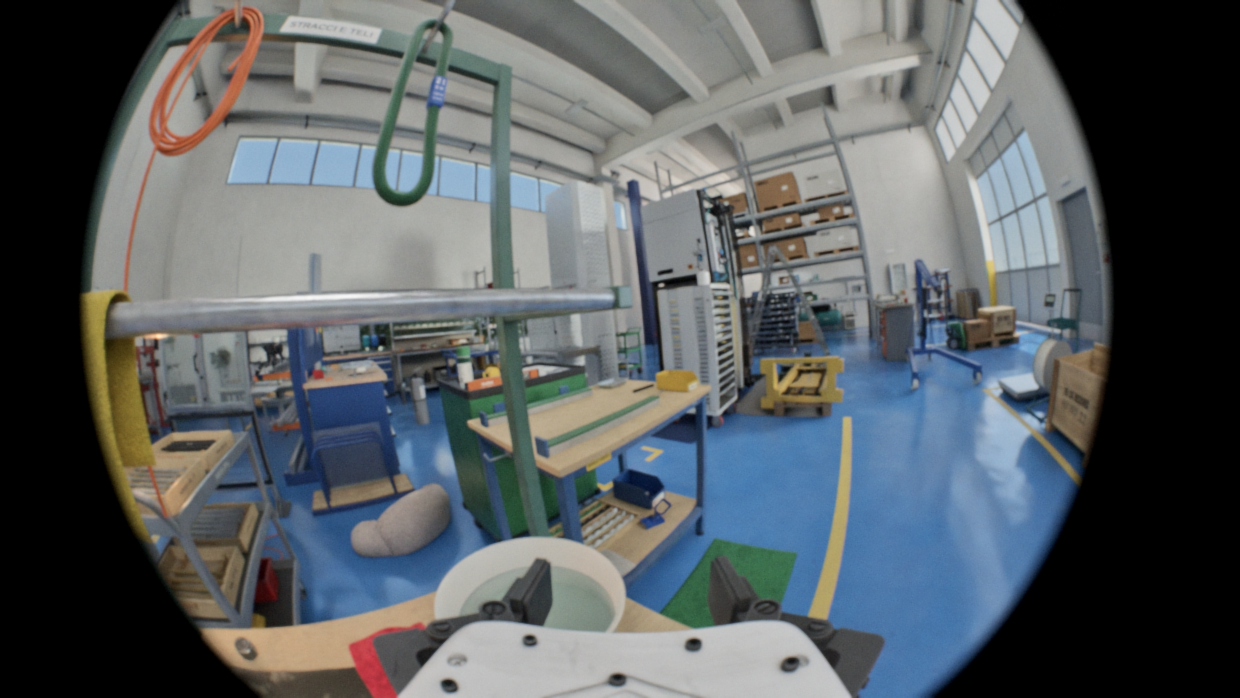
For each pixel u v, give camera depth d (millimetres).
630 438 881
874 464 1329
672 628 273
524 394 503
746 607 67
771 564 910
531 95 7418
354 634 179
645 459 2314
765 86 6185
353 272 5083
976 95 1821
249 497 998
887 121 5797
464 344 6137
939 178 4868
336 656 119
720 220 3610
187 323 63
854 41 4055
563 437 816
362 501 1466
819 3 3176
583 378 1635
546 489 1368
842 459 1553
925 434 1320
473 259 7227
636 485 1541
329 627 167
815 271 8388
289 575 503
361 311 152
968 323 2404
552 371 1647
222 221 2780
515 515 1218
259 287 3512
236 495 926
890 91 5138
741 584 78
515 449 491
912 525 686
